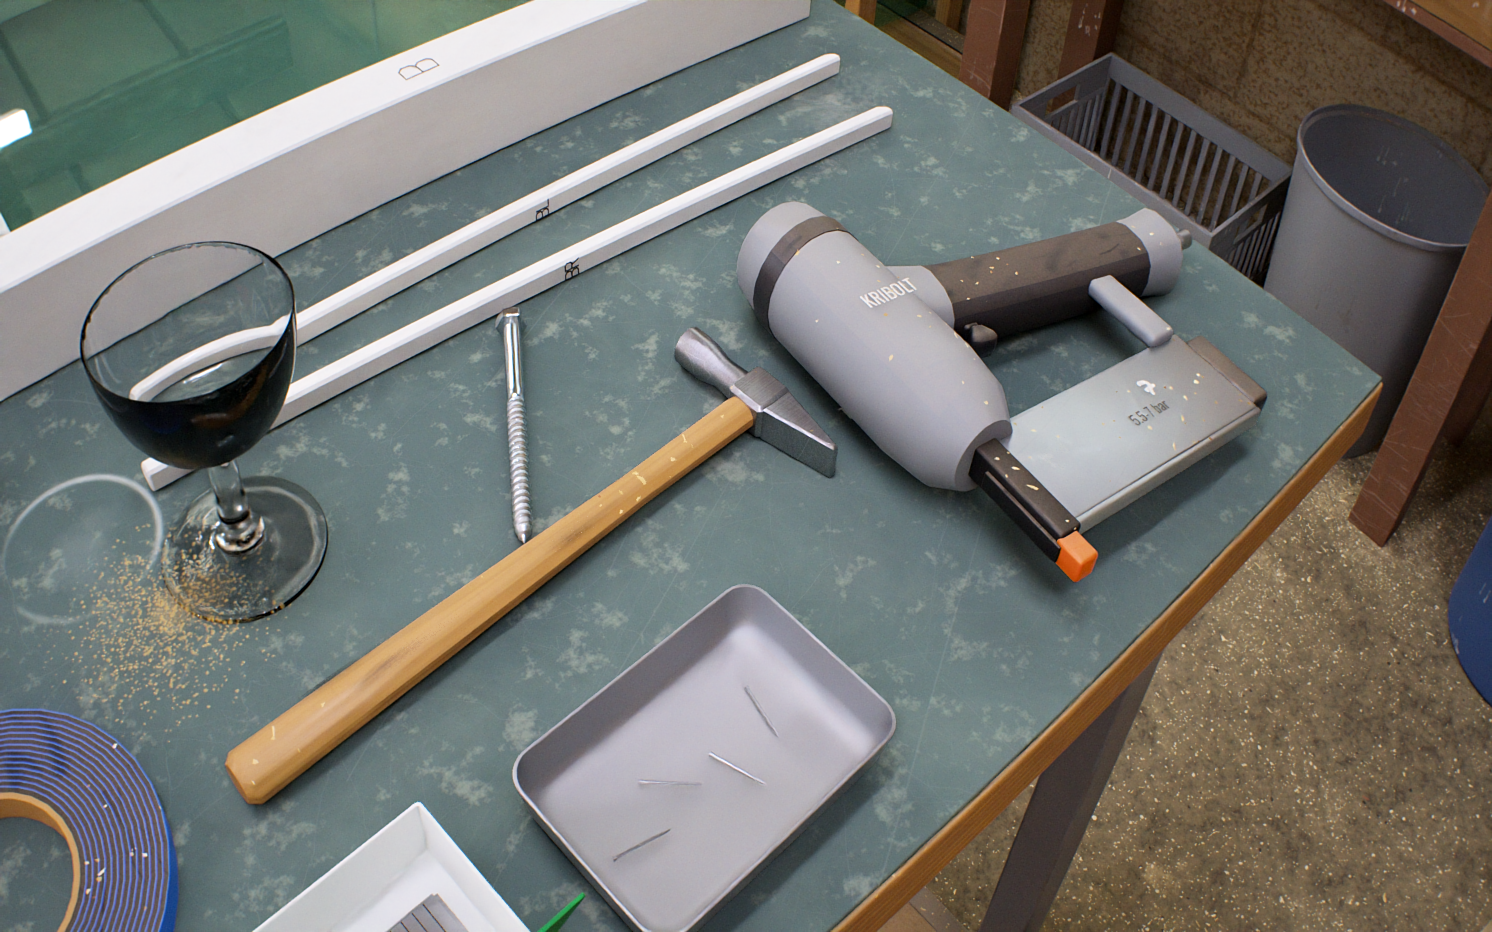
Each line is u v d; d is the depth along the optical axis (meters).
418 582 0.560
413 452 0.609
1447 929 1.414
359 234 0.714
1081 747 0.901
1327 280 1.759
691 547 0.583
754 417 0.621
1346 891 1.448
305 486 0.590
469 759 0.505
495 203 0.739
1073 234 0.697
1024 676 0.549
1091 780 0.909
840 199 0.762
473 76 0.729
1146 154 2.281
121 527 0.565
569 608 0.557
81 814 0.457
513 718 0.519
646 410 0.637
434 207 0.733
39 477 0.581
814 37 0.887
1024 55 2.513
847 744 0.520
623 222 0.720
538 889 0.471
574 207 0.740
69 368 0.630
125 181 0.641
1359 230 1.679
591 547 0.579
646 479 0.587
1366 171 1.912
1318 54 2.012
